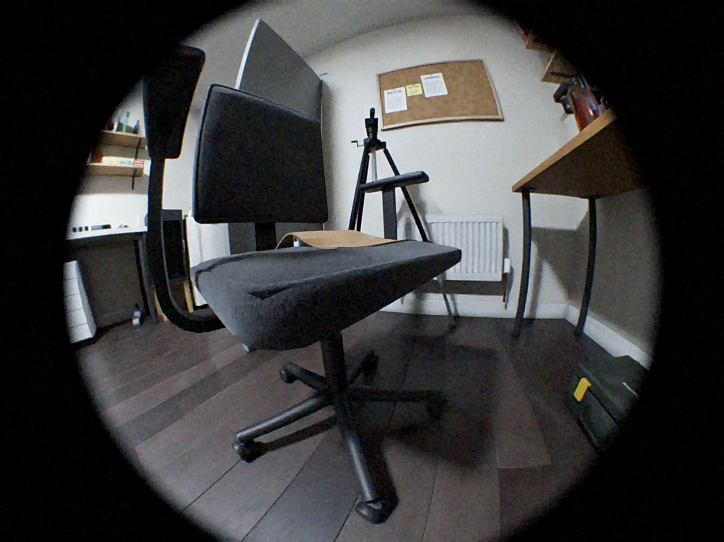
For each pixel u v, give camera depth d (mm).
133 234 853
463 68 737
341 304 96
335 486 255
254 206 428
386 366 692
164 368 545
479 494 194
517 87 650
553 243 809
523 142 755
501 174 862
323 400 398
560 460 183
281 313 74
